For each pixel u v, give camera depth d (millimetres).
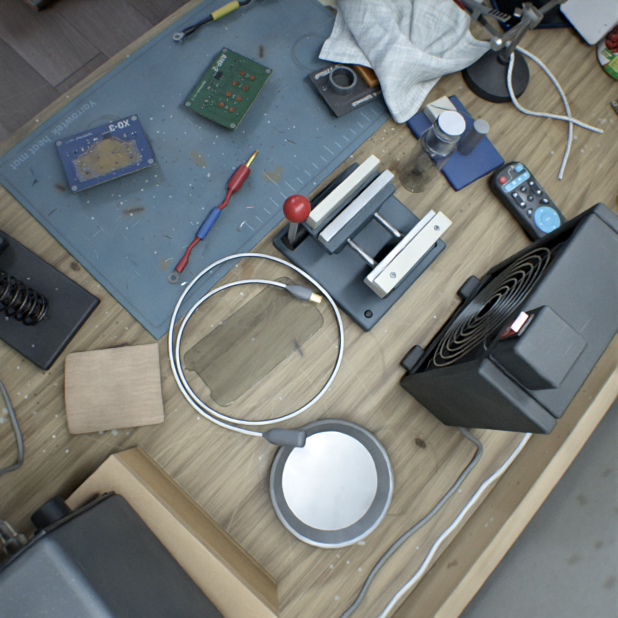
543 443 400
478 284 433
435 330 438
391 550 390
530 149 491
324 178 454
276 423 406
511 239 467
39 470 377
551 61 520
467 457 418
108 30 1362
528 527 372
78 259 413
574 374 266
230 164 447
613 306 277
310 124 465
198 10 479
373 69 470
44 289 396
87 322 406
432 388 347
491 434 424
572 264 280
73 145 421
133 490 311
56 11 1358
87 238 418
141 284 415
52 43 1334
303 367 418
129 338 407
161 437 393
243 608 303
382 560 388
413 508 404
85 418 384
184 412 400
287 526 371
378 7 446
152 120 448
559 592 295
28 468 377
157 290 415
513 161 466
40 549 190
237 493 391
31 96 1293
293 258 424
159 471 373
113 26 1366
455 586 345
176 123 450
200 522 347
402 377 426
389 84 445
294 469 392
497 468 419
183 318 416
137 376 394
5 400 381
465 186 467
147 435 393
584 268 280
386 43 438
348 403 416
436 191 468
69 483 378
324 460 396
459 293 440
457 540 393
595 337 272
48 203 420
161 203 432
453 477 413
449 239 459
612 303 278
